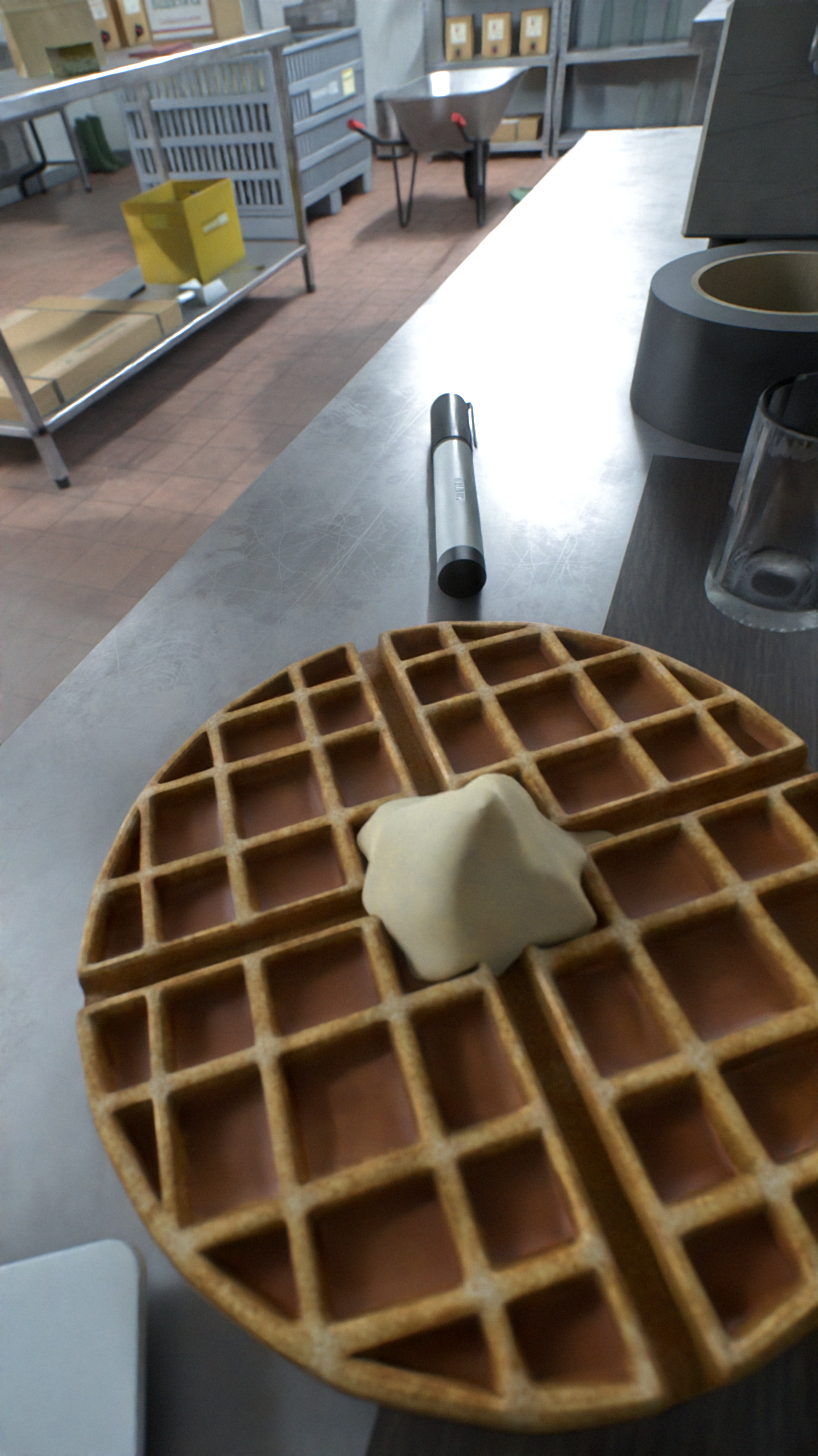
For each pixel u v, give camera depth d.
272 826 0.170
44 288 3.778
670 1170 0.113
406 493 0.293
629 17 4.430
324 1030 0.130
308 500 0.296
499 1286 0.102
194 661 0.233
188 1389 0.113
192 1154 0.123
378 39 4.962
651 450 0.298
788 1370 0.106
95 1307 0.112
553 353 0.375
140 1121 0.128
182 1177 0.119
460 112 3.409
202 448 2.318
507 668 0.197
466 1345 0.102
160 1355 0.116
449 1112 0.122
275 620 0.244
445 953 0.134
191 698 0.221
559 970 0.134
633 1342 0.096
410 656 0.205
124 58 2.291
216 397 2.588
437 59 4.924
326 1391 0.111
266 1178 0.120
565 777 0.169
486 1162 0.116
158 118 3.810
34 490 2.228
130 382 2.764
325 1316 0.103
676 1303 0.103
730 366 0.269
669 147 0.682
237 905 0.150
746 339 0.260
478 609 0.237
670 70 4.538
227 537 0.282
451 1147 0.114
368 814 0.163
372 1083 0.128
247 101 3.545
